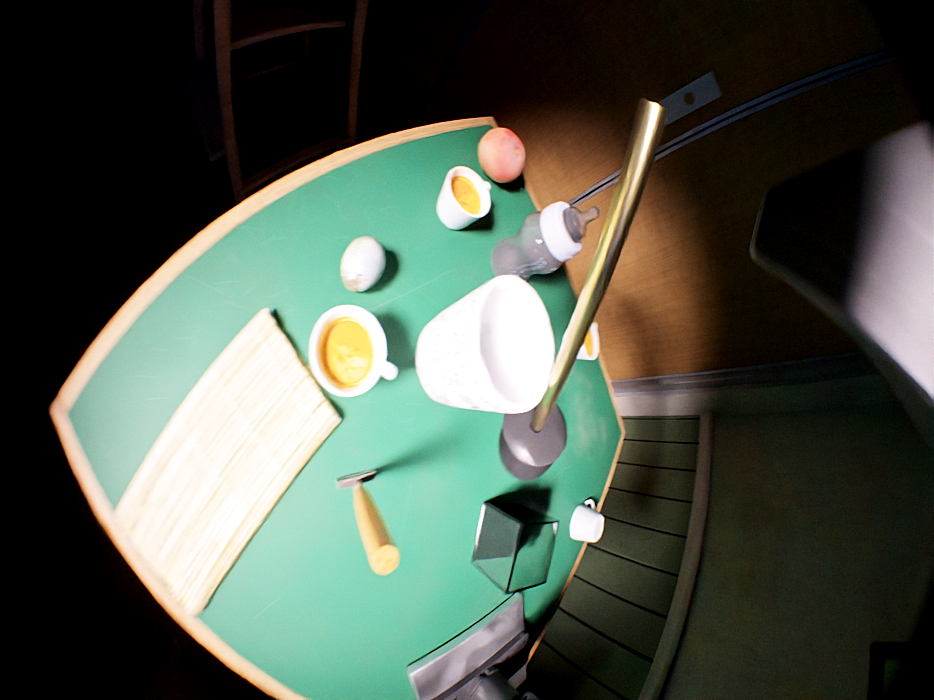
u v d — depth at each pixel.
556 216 0.247
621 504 0.673
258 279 0.172
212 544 0.115
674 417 0.741
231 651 0.101
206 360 0.138
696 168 0.388
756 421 0.477
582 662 0.402
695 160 0.380
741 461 0.456
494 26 0.465
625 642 0.380
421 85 0.723
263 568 0.146
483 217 0.349
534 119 0.594
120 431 0.072
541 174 0.691
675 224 0.500
